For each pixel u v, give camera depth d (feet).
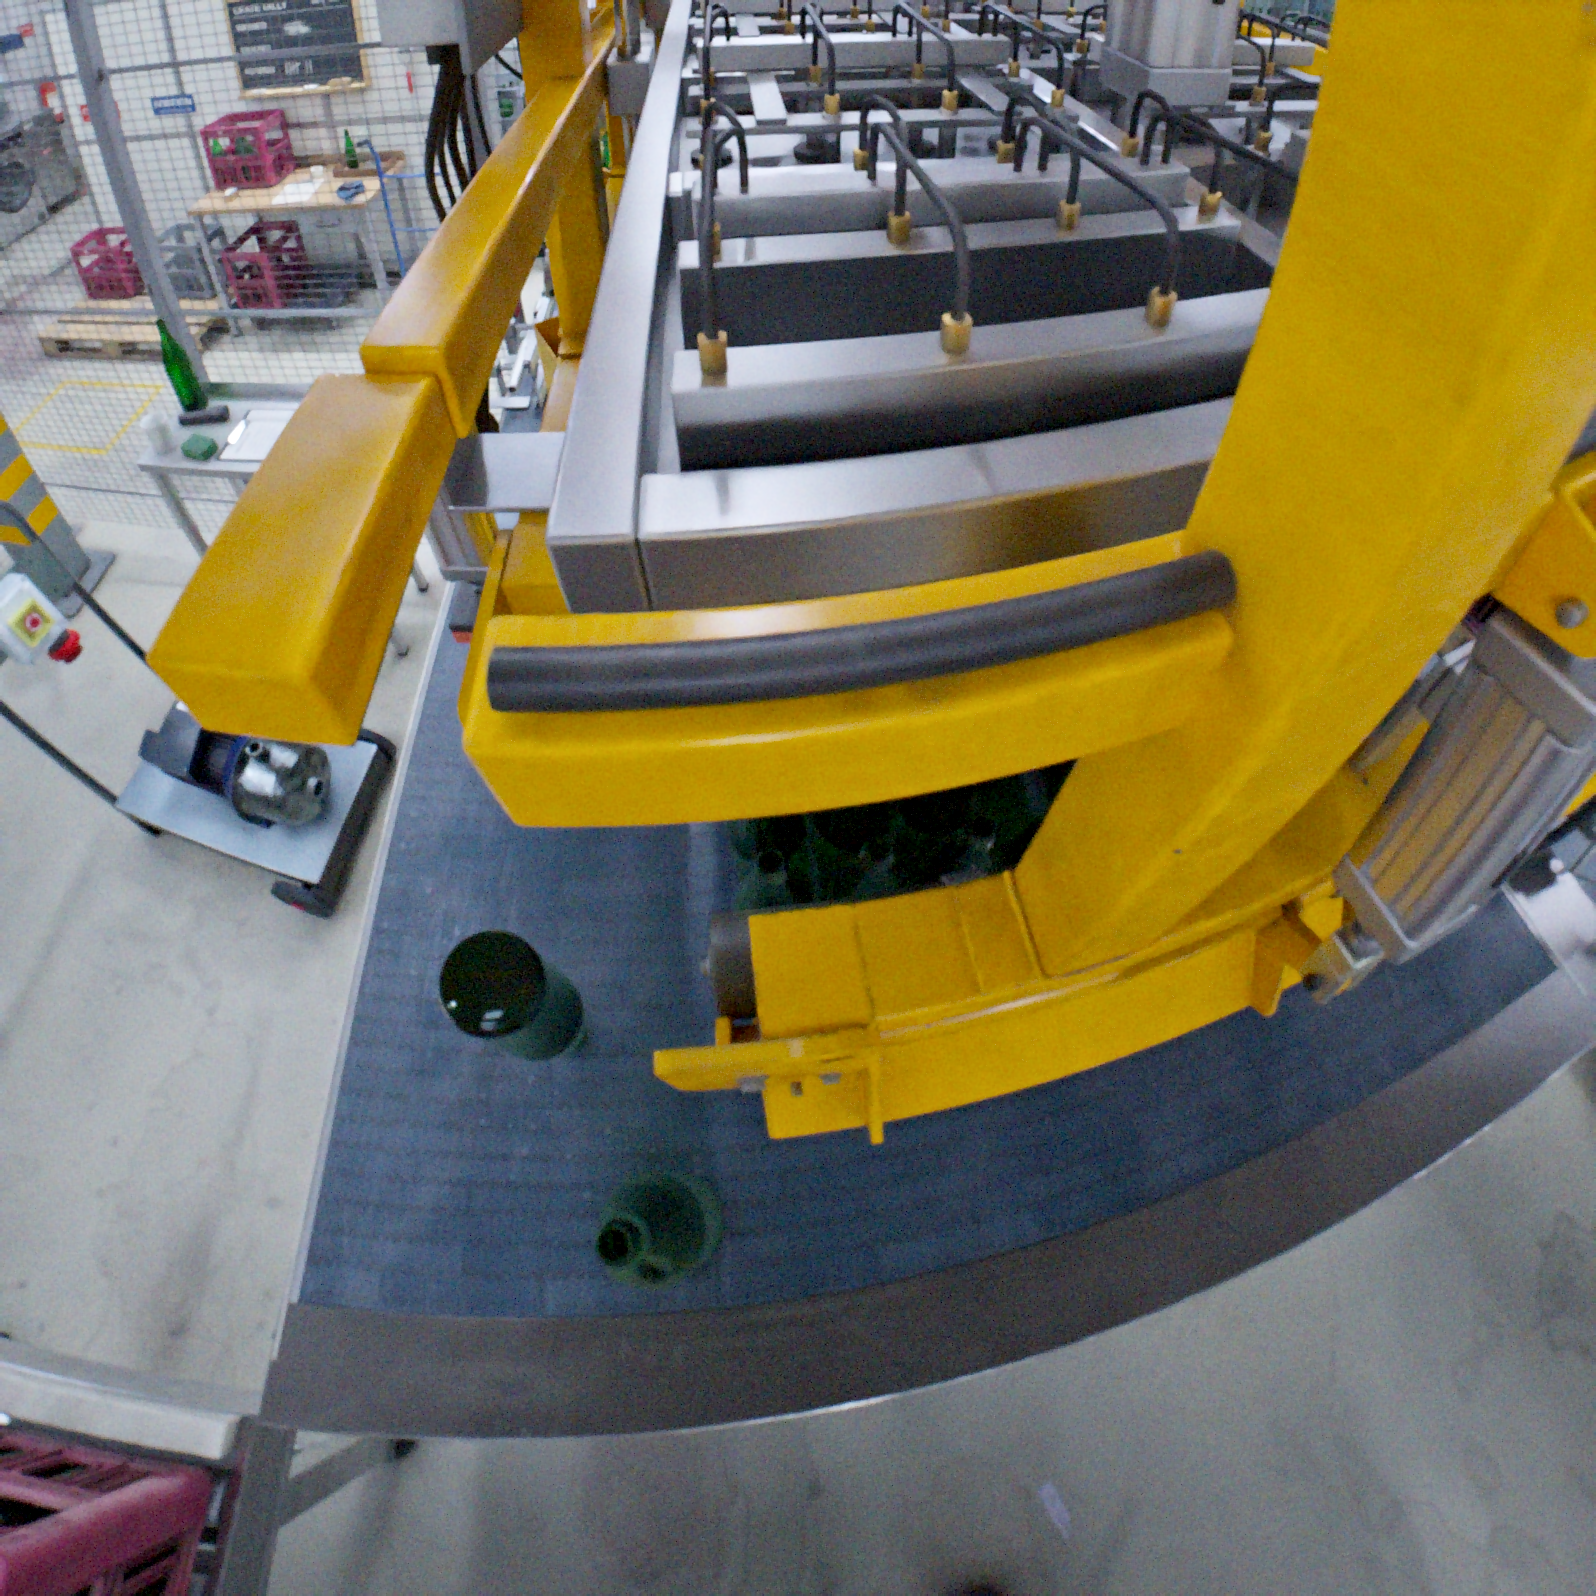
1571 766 0.480
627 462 0.845
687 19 3.539
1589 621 0.509
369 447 0.747
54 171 15.337
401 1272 0.811
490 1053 1.462
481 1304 0.784
